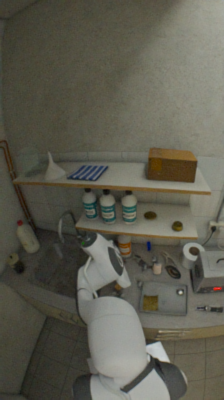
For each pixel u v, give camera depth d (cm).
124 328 20.6
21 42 48.8
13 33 43.0
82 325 108.0
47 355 84.8
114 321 21.9
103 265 45.6
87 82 65.4
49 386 51.3
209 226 97.1
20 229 93.5
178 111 68.4
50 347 94.2
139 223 80.3
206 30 42.2
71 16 42.4
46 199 108.4
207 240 101.3
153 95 66.1
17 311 86.0
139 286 84.2
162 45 51.6
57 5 35.7
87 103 71.4
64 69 61.6
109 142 81.4
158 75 60.5
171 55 53.9
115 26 47.4
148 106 69.3
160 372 14.7
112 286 85.9
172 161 60.3
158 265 89.0
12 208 98.8
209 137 72.3
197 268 80.3
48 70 61.7
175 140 76.2
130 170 75.2
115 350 16.1
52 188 102.2
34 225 123.5
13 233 99.1
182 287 83.3
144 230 75.8
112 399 9.4
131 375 13.7
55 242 114.8
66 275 107.0
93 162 86.4
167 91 64.1
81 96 69.6
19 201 106.7
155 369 15.4
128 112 72.1
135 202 74.0
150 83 63.1
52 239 117.1
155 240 113.5
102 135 79.8
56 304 71.4
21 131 82.6
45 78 64.3
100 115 74.3
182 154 64.9
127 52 55.5
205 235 105.3
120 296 78.1
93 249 48.4
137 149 81.6
